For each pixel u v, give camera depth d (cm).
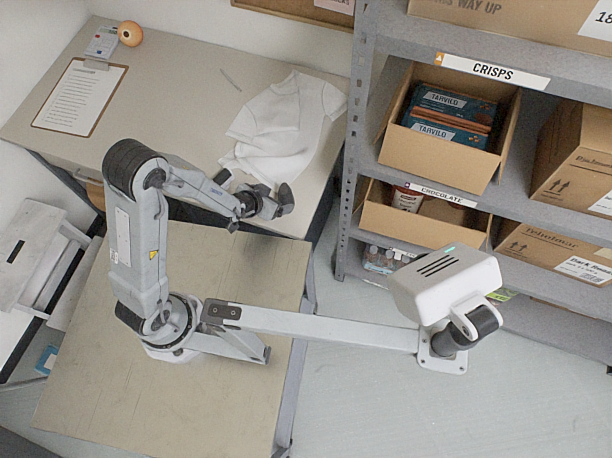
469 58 62.4
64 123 135.5
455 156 88.9
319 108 132.9
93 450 163.9
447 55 63.3
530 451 156.3
